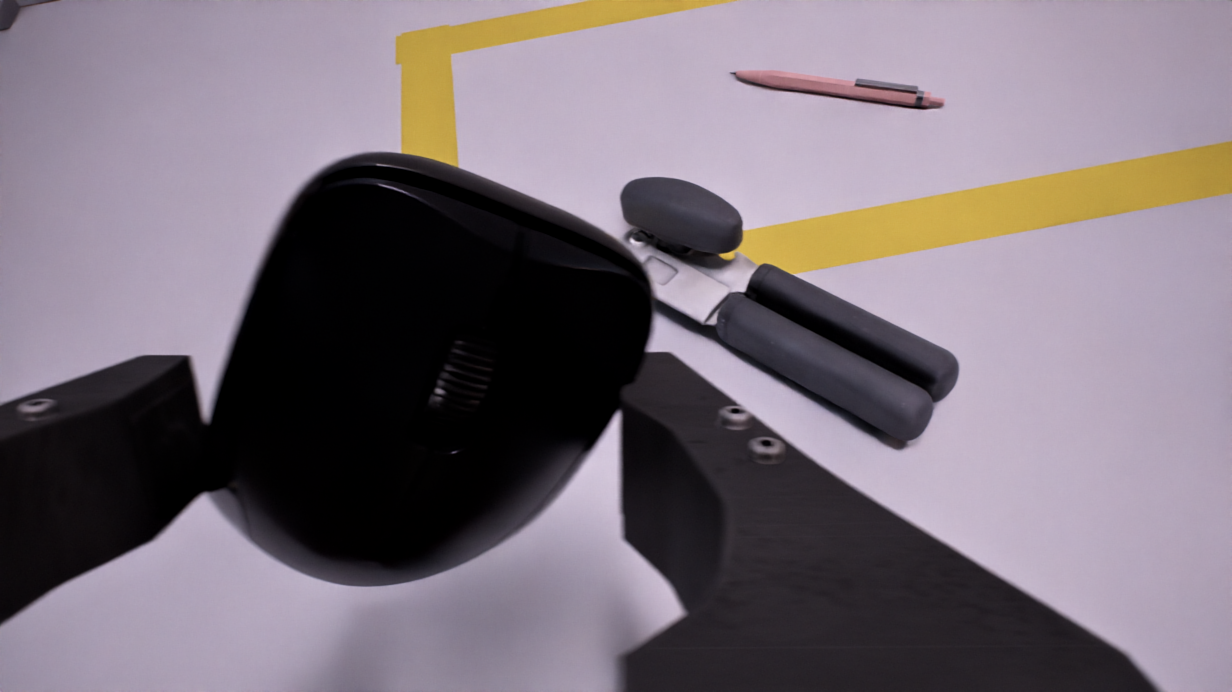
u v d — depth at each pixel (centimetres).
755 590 6.7
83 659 31.8
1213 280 37.6
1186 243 39.1
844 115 47.5
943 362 32.2
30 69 60.0
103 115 55.3
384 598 32.2
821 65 50.7
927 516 32.0
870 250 40.9
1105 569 30.1
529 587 31.8
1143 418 33.7
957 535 31.4
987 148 44.6
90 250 46.8
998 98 47.1
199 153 51.5
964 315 37.8
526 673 29.8
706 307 37.1
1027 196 42.1
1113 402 34.3
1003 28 51.2
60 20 64.2
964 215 41.7
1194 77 46.5
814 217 42.7
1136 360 35.4
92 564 11.2
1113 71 47.6
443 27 57.8
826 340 34.0
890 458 33.7
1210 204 40.5
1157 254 38.9
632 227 43.6
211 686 30.7
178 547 34.4
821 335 35.7
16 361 42.0
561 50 54.6
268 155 50.7
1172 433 33.2
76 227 48.2
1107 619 29.0
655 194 36.8
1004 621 6.3
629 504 11.4
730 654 6.0
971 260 39.8
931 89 48.2
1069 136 44.6
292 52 57.8
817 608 6.5
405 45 56.8
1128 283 38.0
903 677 5.7
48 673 31.6
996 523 31.6
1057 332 36.7
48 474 10.5
